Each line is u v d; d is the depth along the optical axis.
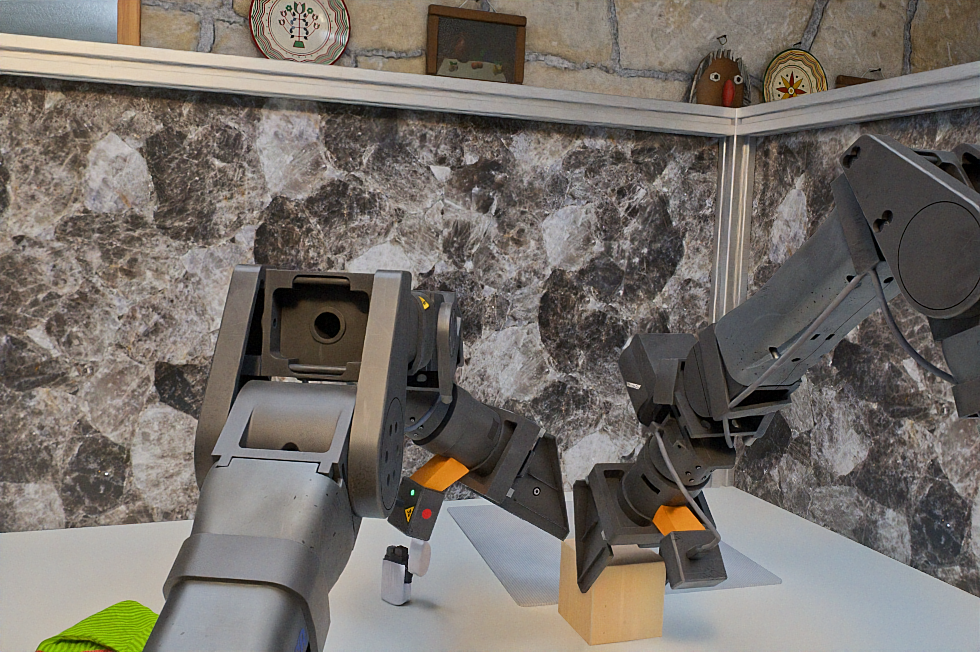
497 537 1.081
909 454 1.038
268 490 0.361
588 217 1.264
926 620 0.883
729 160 1.305
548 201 1.239
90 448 1.059
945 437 0.990
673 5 2.212
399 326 0.422
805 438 1.208
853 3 2.404
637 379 0.744
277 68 1.051
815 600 0.926
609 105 1.215
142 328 1.065
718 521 1.184
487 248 1.214
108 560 0.963
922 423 1.020
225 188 1.083
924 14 2.495
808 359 0.598
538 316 1.253
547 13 2.097
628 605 0.812
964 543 0.965
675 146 1.303
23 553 0.972
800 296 0.550
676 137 1.302
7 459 1.027
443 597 0.902
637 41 2.187
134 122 1.037
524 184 1.223
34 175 1.005
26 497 1.039
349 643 0.792
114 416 1.065
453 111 1.162
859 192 0.479
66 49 0.968
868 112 1.046
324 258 1.135
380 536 1.077
